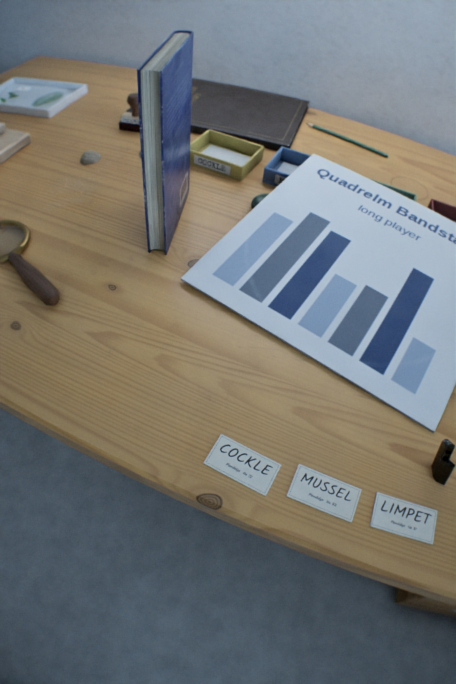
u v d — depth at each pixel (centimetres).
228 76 85.6
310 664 85.1
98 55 91.7
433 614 92.8
